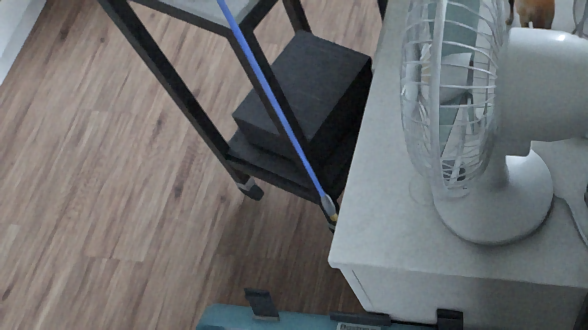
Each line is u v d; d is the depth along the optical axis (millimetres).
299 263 1554
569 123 542
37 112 1764
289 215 1609
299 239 1581
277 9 1898
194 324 1496
